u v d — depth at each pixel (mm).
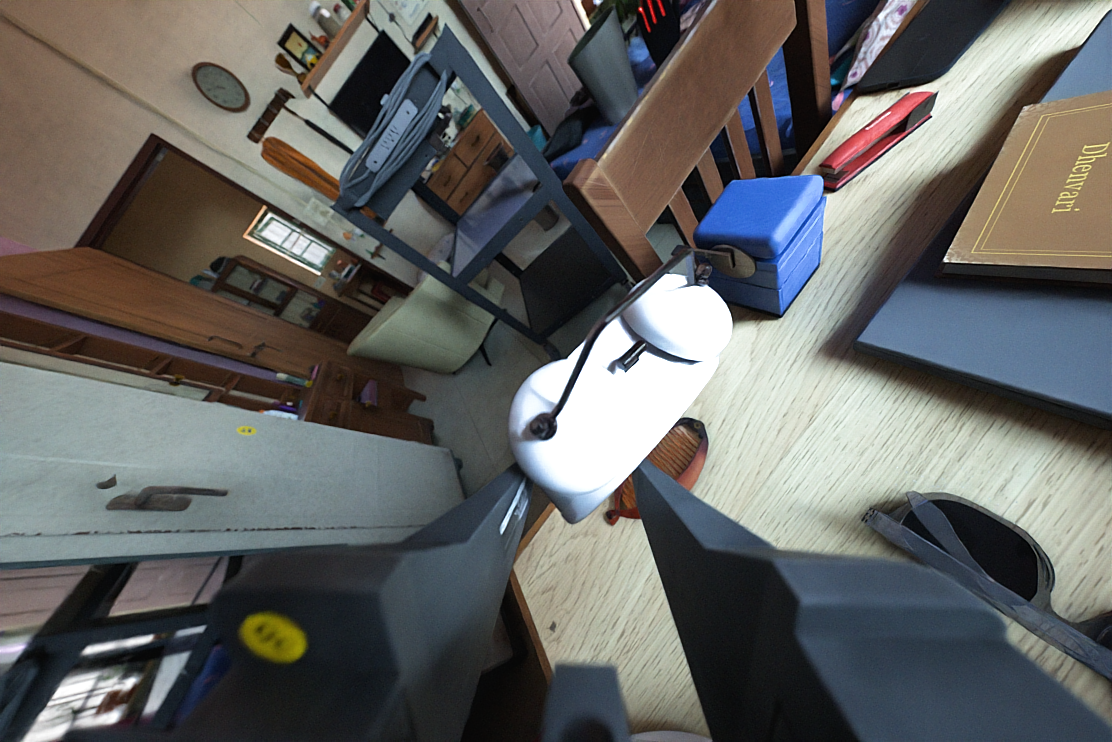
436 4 2110
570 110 1520
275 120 1923
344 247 2408
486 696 938
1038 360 158
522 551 339
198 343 1590
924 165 253
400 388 2167
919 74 283
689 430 280
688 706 198
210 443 812
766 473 228
